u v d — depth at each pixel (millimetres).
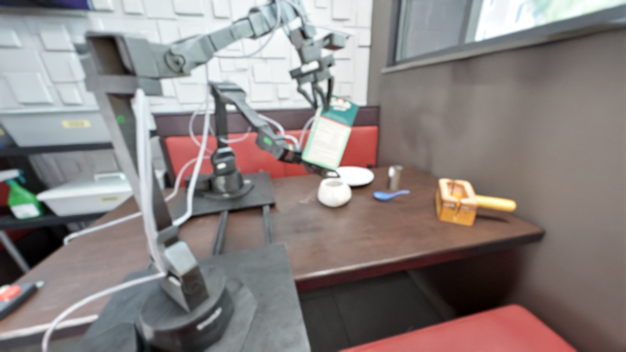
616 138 525
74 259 600
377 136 1661
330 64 444
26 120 1021
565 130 614
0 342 415
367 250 610
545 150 663
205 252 616
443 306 1168
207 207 808
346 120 542
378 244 633
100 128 1100
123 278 533
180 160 1401
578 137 589
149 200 252
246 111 686
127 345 314
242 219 774
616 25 494
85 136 1102
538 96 666
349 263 565
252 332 380
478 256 928
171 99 1511
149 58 226
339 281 558
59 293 496
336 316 1199
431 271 1234
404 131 1345
